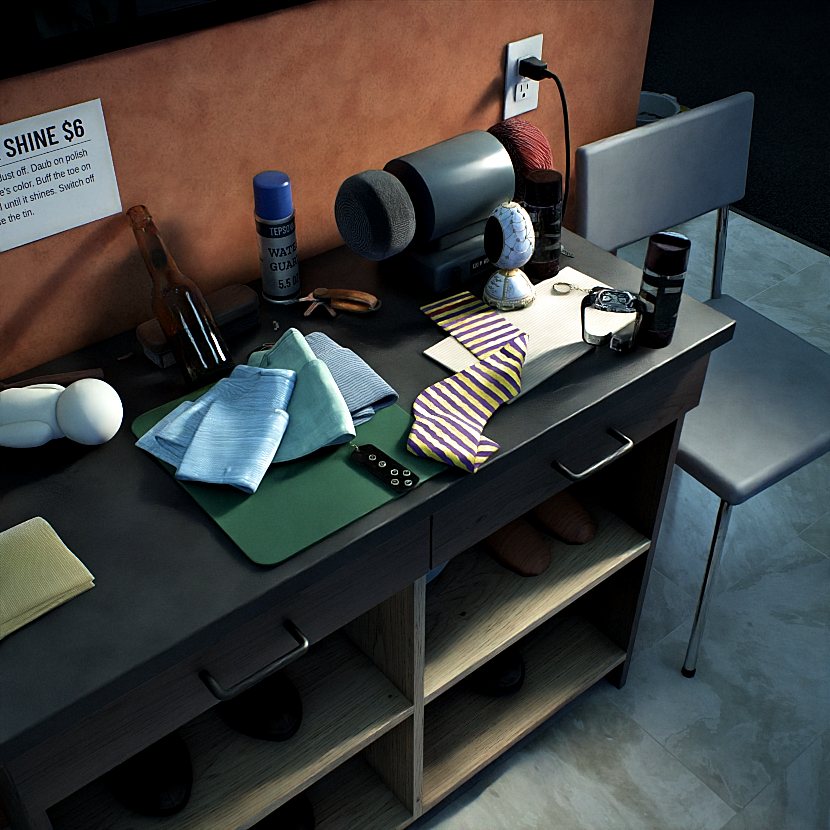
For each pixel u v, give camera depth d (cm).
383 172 129.0
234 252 137.5
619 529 164.0
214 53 120.8
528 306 135.8
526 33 151.6
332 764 132.6
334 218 145.8
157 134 121.4
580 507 163.1
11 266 118.0
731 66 417.0
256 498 107.9
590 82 166.2
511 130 138.9
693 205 183.6
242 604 97.6
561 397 121.7
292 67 128.6
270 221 128.7
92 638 94.4
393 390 119.2
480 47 147.1
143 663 92.6
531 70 151.7
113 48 111.1
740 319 197.6
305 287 139.9
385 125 143.1
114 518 106.2
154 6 113.8
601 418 127.9
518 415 119.1
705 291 289.2
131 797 126.0
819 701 185.6
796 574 208.7
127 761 127.6
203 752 133.3
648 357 127.8
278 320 133.8
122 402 120.8
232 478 107.2
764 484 164.9
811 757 176.9
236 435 111.2
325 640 147.1
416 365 126.4
